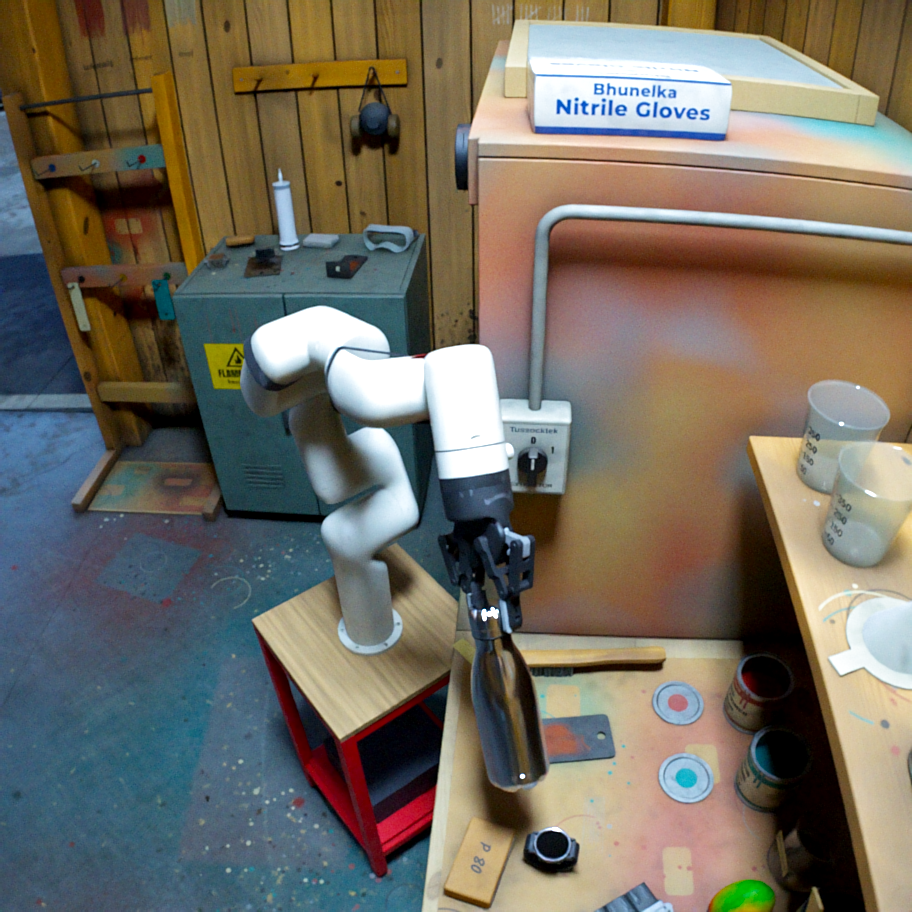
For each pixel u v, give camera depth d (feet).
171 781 6.192
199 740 6.540
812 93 2.845
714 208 2.516
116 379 9.372
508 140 2.457
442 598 4.969
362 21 7.023
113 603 7.835
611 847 3.058
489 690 2.601
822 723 3.486
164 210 8.486
